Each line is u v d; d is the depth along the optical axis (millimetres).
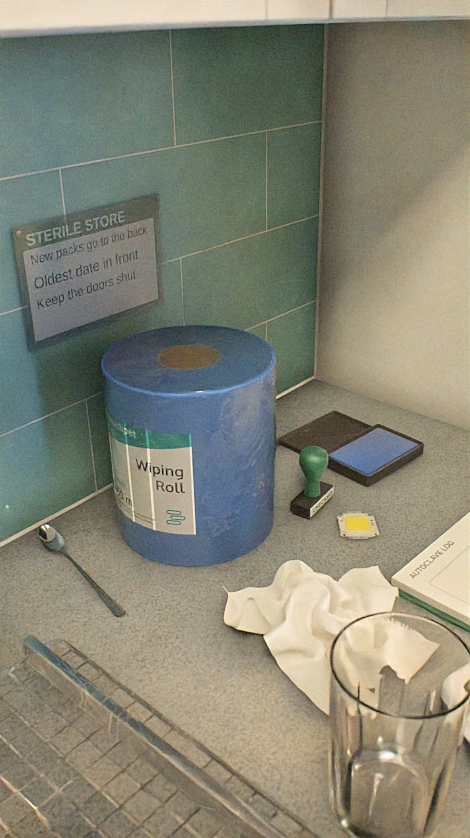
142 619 703
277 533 815
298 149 967
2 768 564
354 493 878
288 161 960
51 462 824
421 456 947
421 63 885
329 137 1005
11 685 636
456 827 515
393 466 910
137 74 752
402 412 1050
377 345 1074
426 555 757
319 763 564
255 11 420
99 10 349
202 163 853
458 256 943
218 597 728
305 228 1028
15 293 727
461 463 930
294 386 1121
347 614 658
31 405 781
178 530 748
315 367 1161
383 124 946
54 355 783
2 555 790
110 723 552
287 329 1067
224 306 955
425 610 706
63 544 800
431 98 893
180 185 839
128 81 747
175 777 513
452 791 540
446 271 962
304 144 973
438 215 941
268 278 1002
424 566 742
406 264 997
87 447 856
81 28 347
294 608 655
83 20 344
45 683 637
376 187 985
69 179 732
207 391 684
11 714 577
